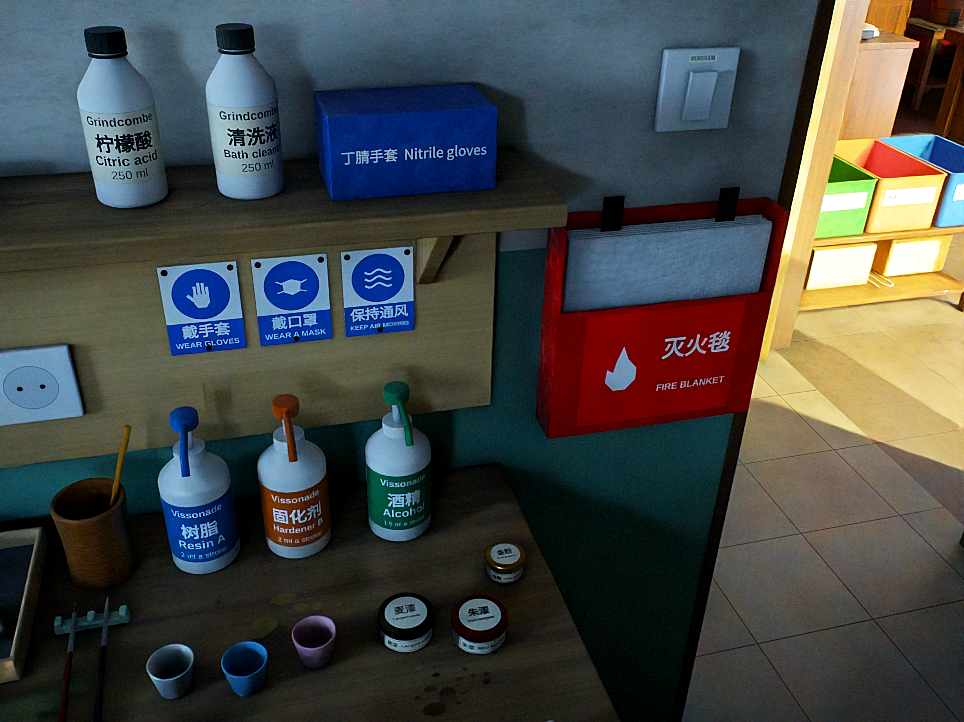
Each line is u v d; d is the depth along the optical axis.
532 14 0.878
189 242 0.724
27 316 0.875
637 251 1.002
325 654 0.852
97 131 0.725
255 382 0.978
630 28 0.911
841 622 2.072
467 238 0.958
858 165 3.472
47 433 0.942
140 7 0.784
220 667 0.859
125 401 0.948
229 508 0.948
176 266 0.887
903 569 2.227
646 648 1.426
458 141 0.793
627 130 0.967
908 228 3.172
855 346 3.187
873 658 1.984
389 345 0.999
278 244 0.745
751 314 1.076
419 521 1.008
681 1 0.911
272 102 0.759
